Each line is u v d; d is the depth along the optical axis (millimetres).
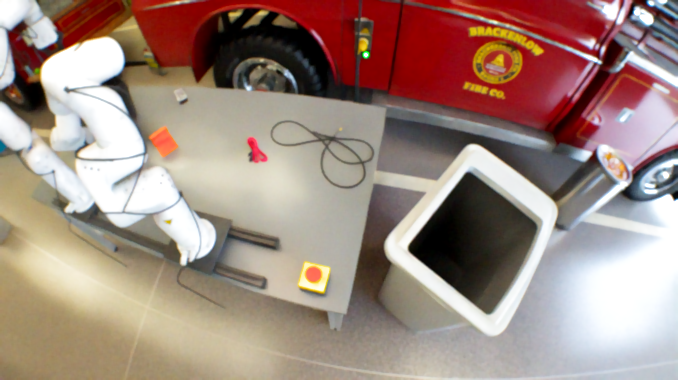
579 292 1357
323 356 1234
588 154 1464
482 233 1210
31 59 1799
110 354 1123
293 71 1554
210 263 722
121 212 470
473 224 1225
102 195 443
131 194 474
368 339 1284
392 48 1287
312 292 714
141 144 469
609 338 1167
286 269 760
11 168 1866
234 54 1488
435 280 716
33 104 2293
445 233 1415
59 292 1270
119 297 1314
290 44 1424
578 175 1375
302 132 1041
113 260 1437
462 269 1477
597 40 914
